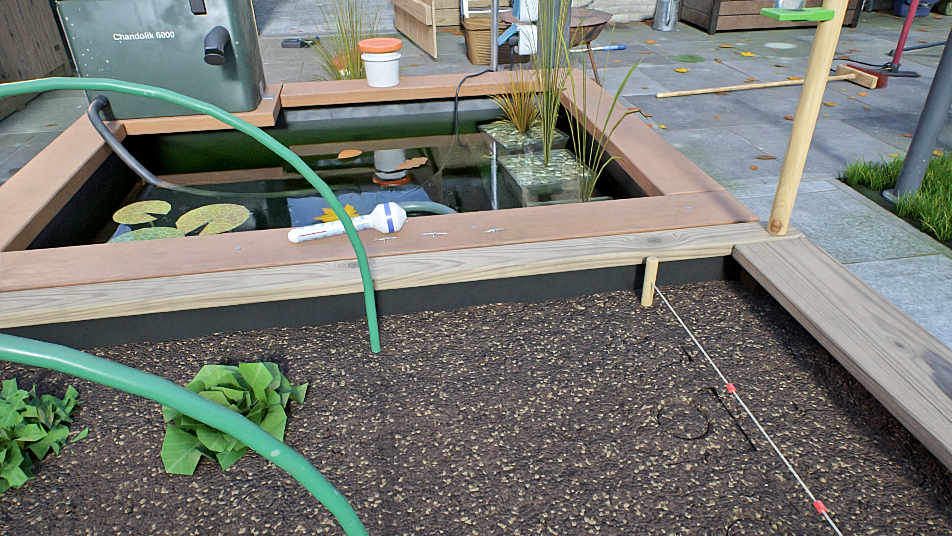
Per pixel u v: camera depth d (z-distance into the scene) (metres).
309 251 0.975
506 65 4.166
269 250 0.979
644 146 1.342
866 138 2.931
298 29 5.271
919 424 0.619
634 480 0.653
